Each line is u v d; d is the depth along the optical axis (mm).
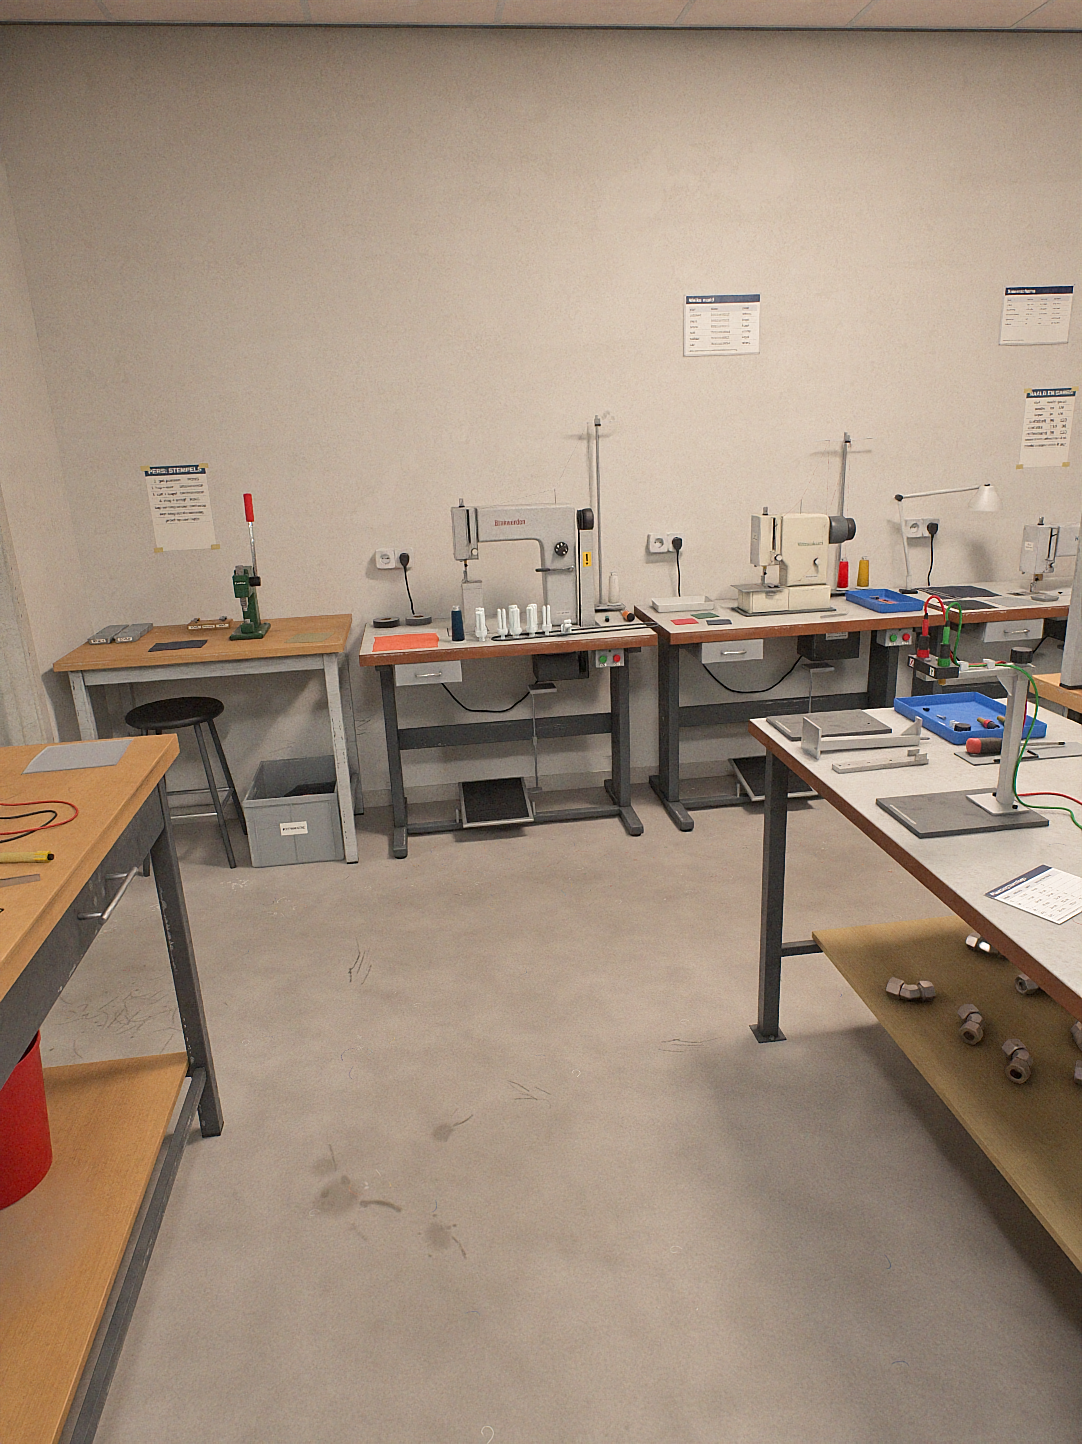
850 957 2157
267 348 3303
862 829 1594
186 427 3342
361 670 3685
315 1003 2526
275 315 3276
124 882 1452
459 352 3392
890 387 3641
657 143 3280
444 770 3854
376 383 3385
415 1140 2020
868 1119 2025
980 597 3592
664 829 3514
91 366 3245
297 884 3205
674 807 3595
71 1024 2480
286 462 3422
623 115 3240
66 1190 1658
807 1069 2188
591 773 3934
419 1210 1838
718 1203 1824
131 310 3211
